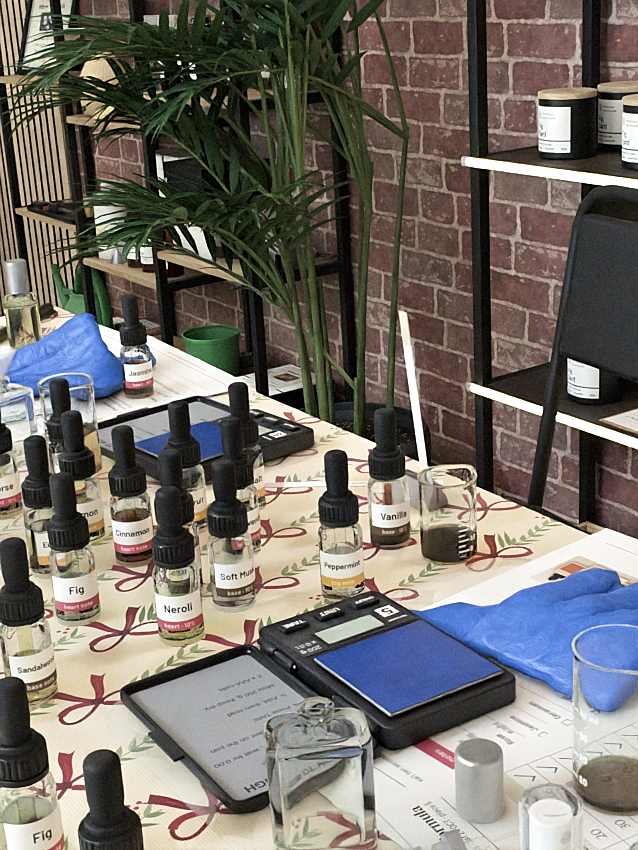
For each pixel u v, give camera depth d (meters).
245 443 0.869
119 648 0.719
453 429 2.597
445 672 0.639
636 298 1.470
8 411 1.108
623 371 1.490
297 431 0.983
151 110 2.071
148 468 0.945
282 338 3.054
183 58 2.154
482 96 1.935
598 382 1.943
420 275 2.571
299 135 2.097
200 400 1.098
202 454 0.940
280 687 0.662
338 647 0.675
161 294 2.973
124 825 0.470
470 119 1.953
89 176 3.679
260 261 2.157
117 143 3.526
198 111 2.034
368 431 2.453
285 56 2.023
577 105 1.863
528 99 2.217
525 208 2.284
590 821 0.551
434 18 2.365
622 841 0.538
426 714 0.611
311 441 0.985
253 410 1.027
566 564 0.779
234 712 0.642
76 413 0.827
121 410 1.094
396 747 0.606
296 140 2.098
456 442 2.598
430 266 2.538
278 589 0.775
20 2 3.761
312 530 0.852
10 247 4.267
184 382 1.156
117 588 0.788
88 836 0.469
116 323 3.568
